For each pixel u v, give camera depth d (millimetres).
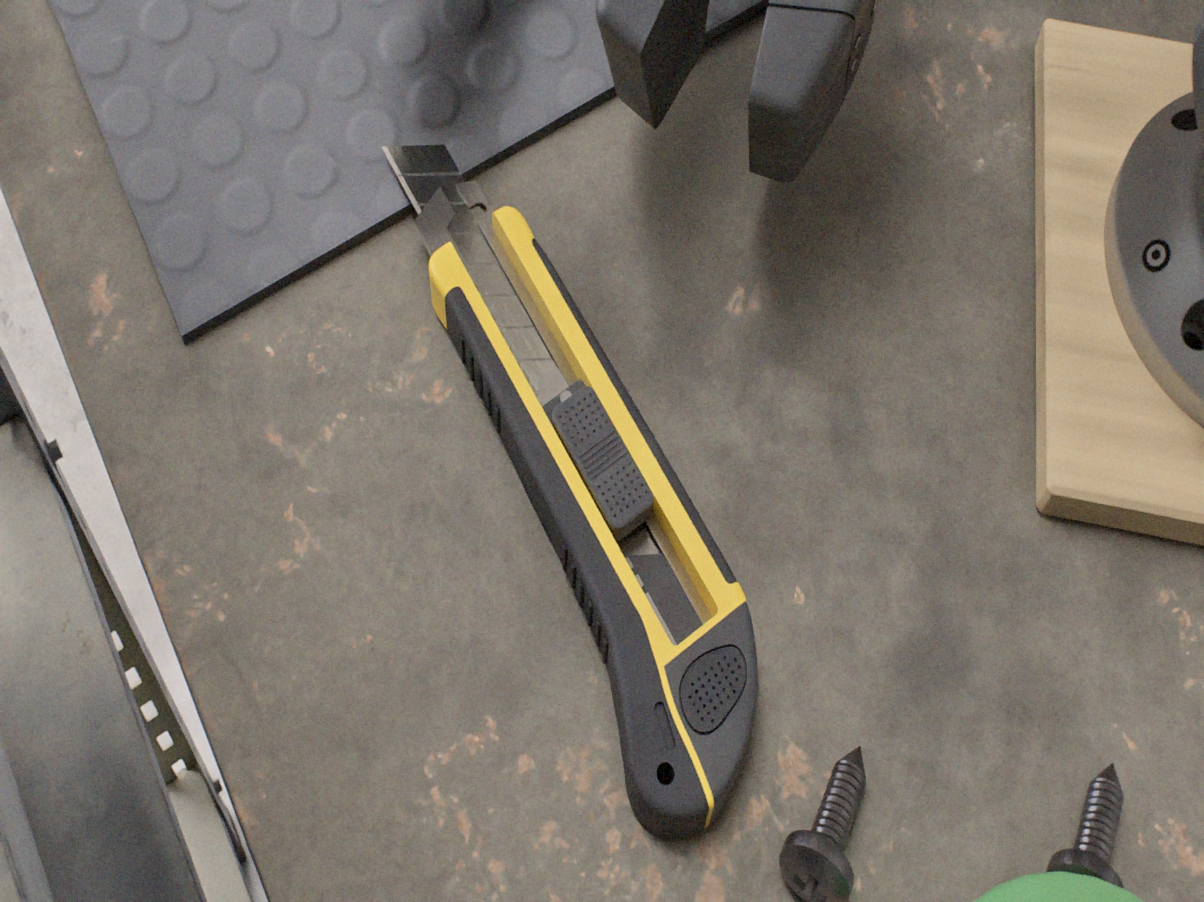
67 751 686
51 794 677
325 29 479
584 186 463
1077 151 458
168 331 437
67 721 691
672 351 440
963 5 497
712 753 372
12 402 747
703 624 394
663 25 390
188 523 413
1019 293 452
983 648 406
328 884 374
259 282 440
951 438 431
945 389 438
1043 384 429
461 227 444
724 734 374
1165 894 380
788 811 386
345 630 401
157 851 669
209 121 463
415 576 408
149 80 468
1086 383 425
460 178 451
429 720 392
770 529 418
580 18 484
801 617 407
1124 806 389
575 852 380
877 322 446
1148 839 386
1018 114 480
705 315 445
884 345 443
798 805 386
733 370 438
